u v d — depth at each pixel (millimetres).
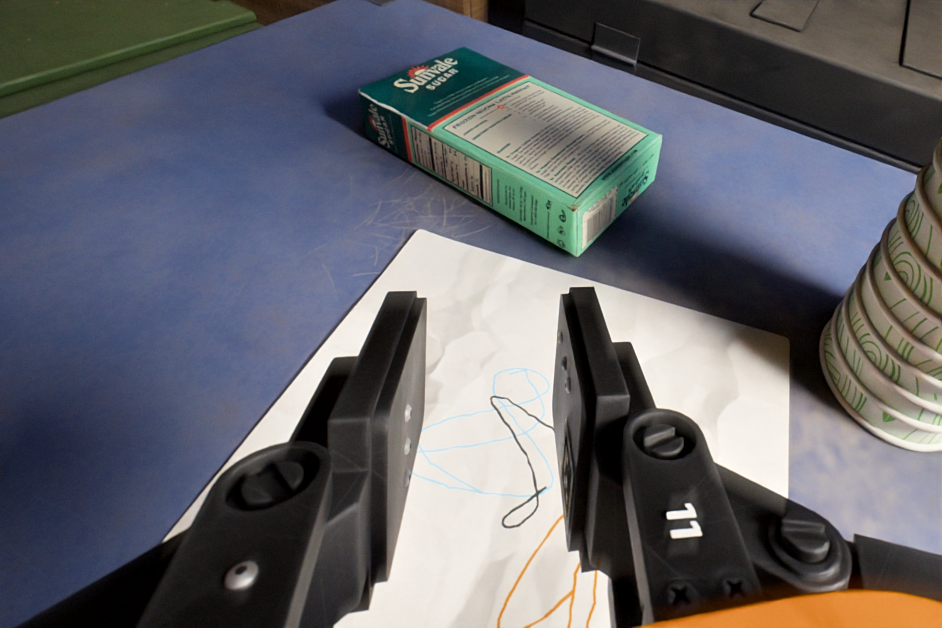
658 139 343
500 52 482
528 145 313
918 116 641
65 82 494
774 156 429
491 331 263
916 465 248
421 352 104
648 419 81
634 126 350
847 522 224
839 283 332
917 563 70
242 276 264
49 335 226
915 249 215
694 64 727
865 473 241
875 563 69
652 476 70
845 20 766
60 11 580
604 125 342
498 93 354
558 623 181
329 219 301
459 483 209
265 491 62
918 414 240
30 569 170
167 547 59
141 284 251
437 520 198
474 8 857
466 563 189
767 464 235
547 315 275
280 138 345
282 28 449
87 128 322
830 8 796
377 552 77
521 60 478
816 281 329
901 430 250
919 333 221
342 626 171
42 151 302
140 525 183
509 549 195
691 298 302
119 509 185
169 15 591
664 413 82
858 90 654
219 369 228
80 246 261
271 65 406
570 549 86
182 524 184
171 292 251
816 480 235
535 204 298
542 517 205
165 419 209
